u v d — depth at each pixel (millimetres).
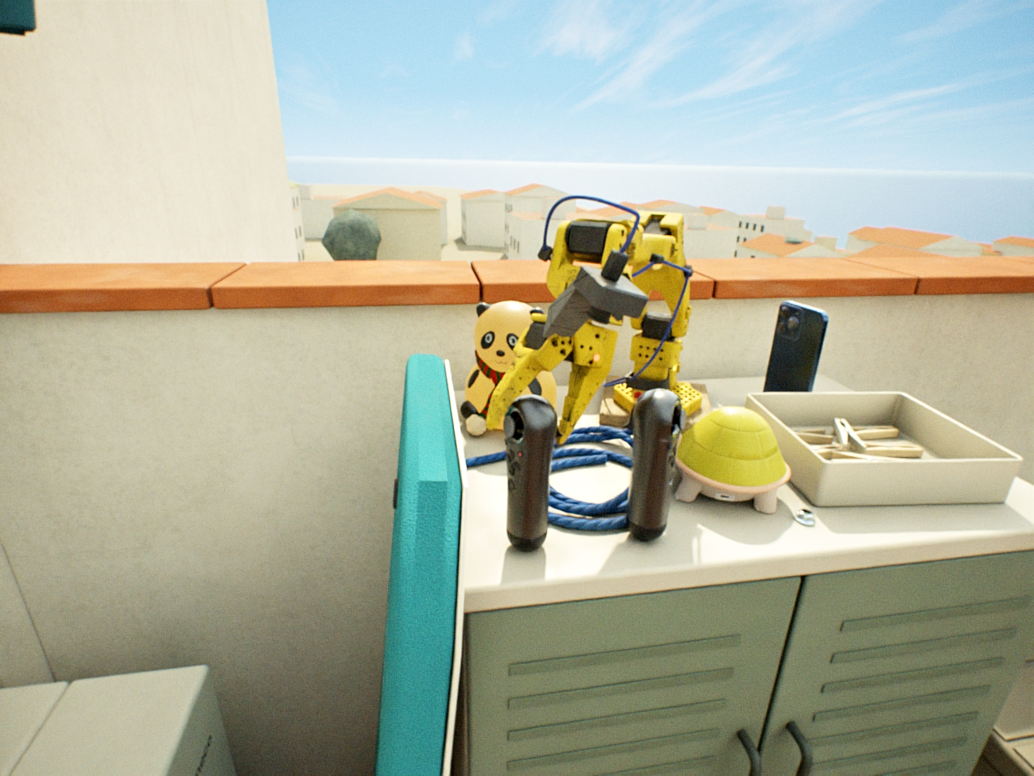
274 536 871
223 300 711
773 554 474
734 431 518
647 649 490
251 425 799
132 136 1227
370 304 745
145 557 846
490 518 513
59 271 772
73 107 1018
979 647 574
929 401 996
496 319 641
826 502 538
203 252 1600
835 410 692
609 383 768
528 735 504
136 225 1227
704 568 462
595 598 463
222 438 798
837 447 630
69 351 721
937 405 1003
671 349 625
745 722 554
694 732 545
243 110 2038
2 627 797
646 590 459
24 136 887
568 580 442
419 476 395
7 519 788
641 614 475
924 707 597
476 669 466
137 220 1232
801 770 546
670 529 503
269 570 892
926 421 651
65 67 1000
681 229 554
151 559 849
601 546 479
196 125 1591
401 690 375
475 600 432
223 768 747
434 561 384
